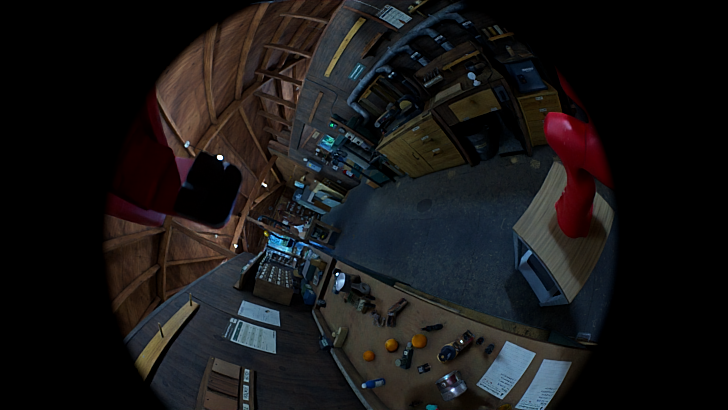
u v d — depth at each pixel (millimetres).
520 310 561
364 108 1709
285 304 1121
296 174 4997
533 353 106
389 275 1918
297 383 398
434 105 884
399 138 1490
